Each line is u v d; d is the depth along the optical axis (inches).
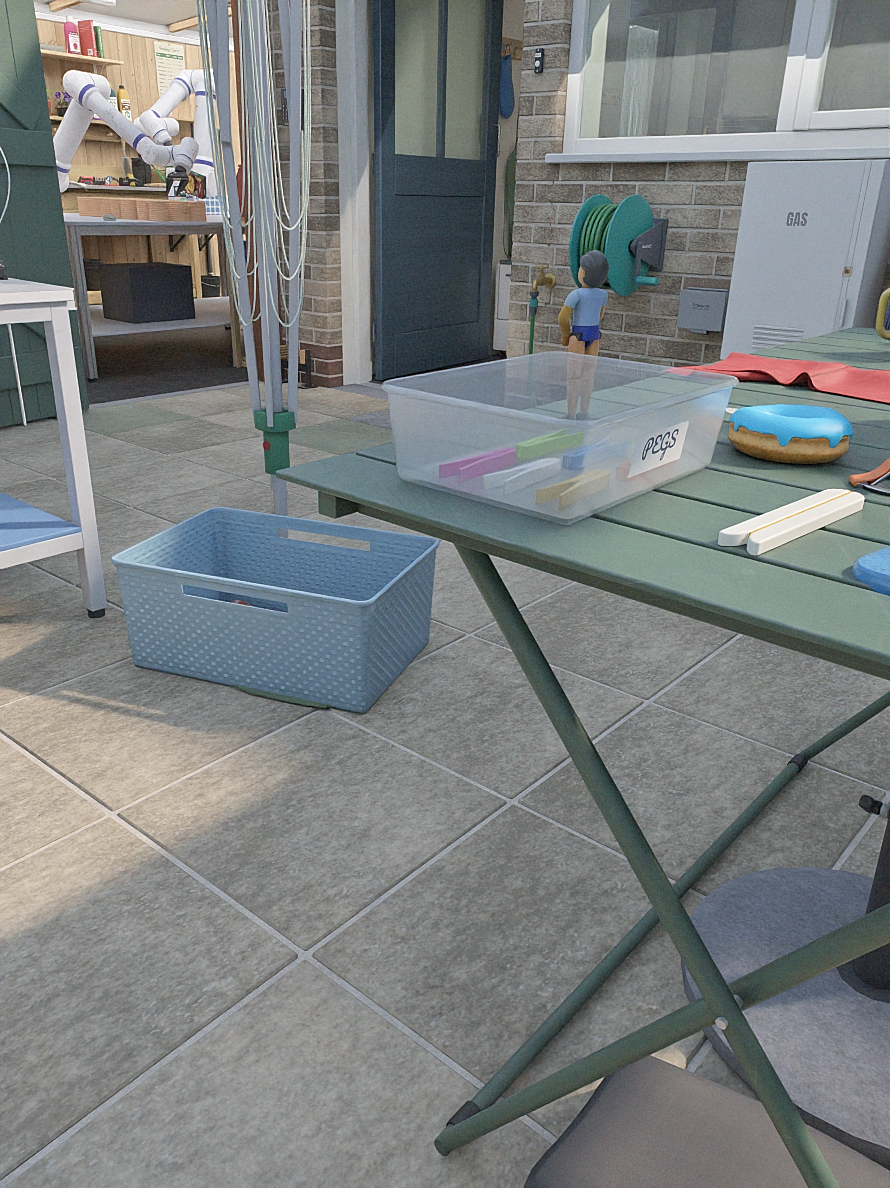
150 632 77.51
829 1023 44.31
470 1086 43.06
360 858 57.45
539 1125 41.59
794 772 66.03
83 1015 46.36
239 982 48.36
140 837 59.24
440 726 71.91
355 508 27.42
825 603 19.58
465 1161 39.81
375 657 72.73
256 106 79.46
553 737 70.79
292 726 71.49
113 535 110.11
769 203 121.91
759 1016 44.67
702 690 78.17
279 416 91.67
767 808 63.13
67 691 75.83
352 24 176.28
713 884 56.00
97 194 268.68
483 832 59.99
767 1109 26.52
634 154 139.29
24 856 57.44
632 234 136.32
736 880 54.27
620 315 149.44
